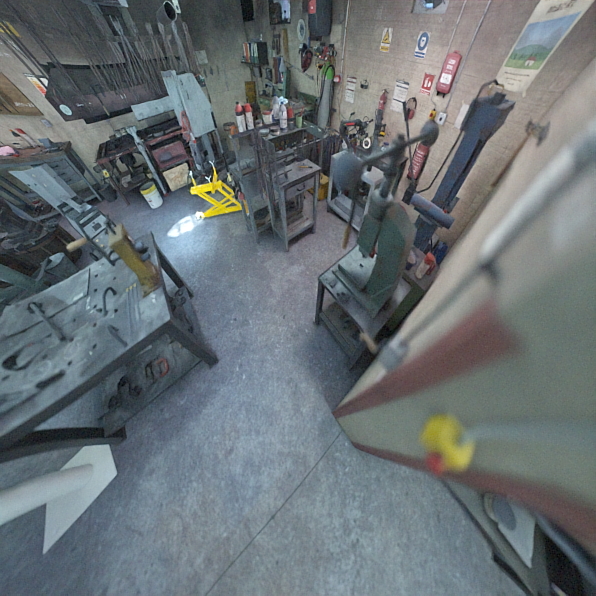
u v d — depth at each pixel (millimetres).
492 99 1049
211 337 1848
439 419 356
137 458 1265
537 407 191
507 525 890
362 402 745
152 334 1018
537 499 236
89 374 851
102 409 1258
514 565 875
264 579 973
